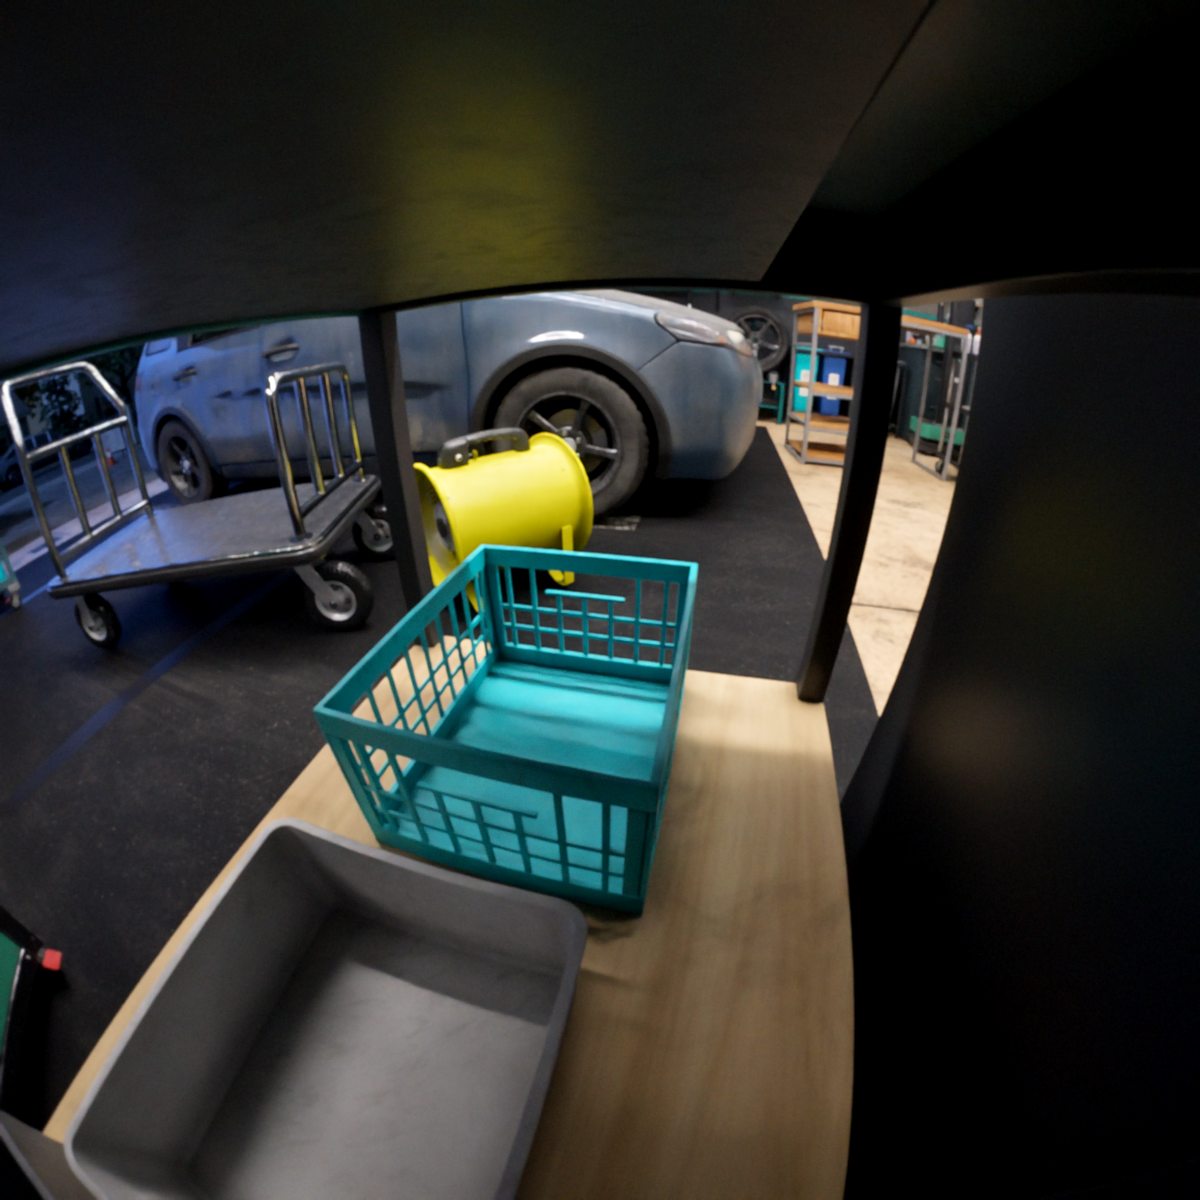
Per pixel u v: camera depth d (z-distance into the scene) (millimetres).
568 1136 242
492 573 698
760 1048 295
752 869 453
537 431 2051
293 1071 258
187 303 231
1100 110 56
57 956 363
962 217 200
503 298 1523
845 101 69
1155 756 153
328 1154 201
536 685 715
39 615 1403
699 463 1719
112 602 1475
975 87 103
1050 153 100
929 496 2321
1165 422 150
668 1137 237
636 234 249
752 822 505
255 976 301
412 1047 298
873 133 189
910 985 352
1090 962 150
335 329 1691
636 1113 257
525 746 610
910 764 509
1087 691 228
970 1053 217
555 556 655
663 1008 337
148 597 1497
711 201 173
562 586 1426
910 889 426
